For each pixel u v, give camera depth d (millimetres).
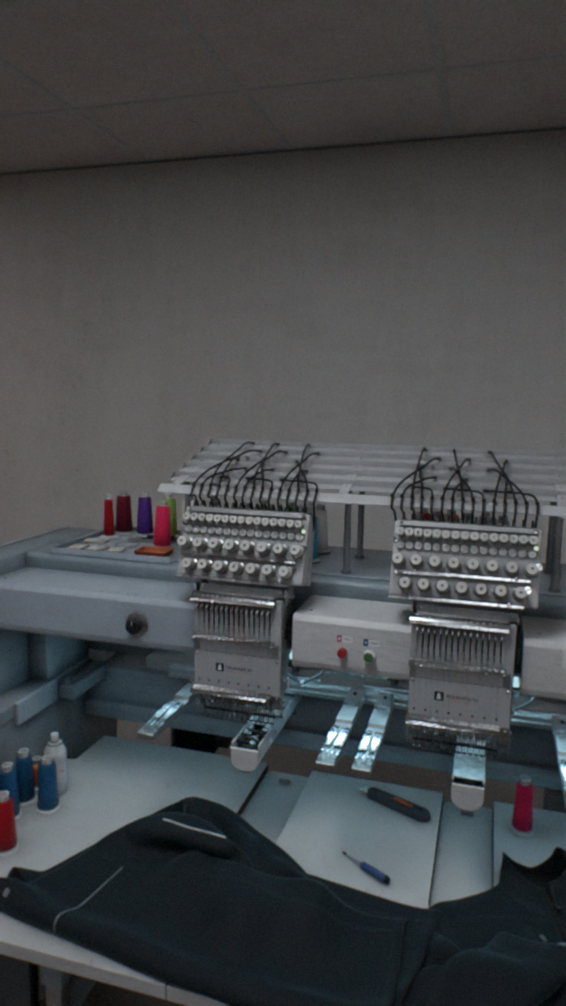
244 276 2813
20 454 3219
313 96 2197
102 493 3126
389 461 1689
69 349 3076
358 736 1791
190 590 1603
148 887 1350
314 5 1690
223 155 2752
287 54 1932
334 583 1570
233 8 1710
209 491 1573
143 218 2899
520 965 1130
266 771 1836
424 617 1328
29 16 1763
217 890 1292
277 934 1213
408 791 1724
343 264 2697
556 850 1424
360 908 1316
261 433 2881
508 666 1304
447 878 1440
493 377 2599
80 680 1868
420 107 2263
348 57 1943
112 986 2126
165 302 2922
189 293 2887
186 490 1596
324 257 2714
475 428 2641
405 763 1746
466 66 1977
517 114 2303
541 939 1230
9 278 3113
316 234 2711
